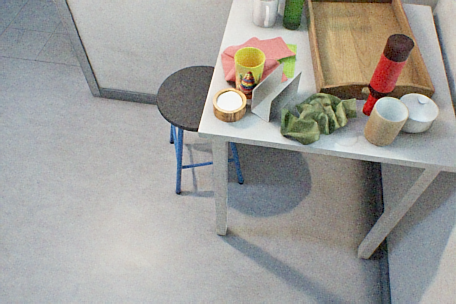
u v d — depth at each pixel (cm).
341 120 102.2
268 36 126.2
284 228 166.7
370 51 121.0
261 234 165.0
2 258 158.1
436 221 116.3
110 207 171.8
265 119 105.3
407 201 119.2
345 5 134.7
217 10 155.4
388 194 162.2
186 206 172.3
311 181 180.5
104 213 170.1
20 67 222.6
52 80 216.8
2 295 149.7
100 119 200.9
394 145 101.1
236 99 105.6
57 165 184.3
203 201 173.8
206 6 154.8
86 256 158.9
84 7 165.0
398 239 144.4
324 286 152.9
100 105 206.5
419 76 113.8
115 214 169.8
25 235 163.9
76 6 165.2
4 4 256.6
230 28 128.4
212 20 159.6
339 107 103.5
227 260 158.4
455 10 123.2
